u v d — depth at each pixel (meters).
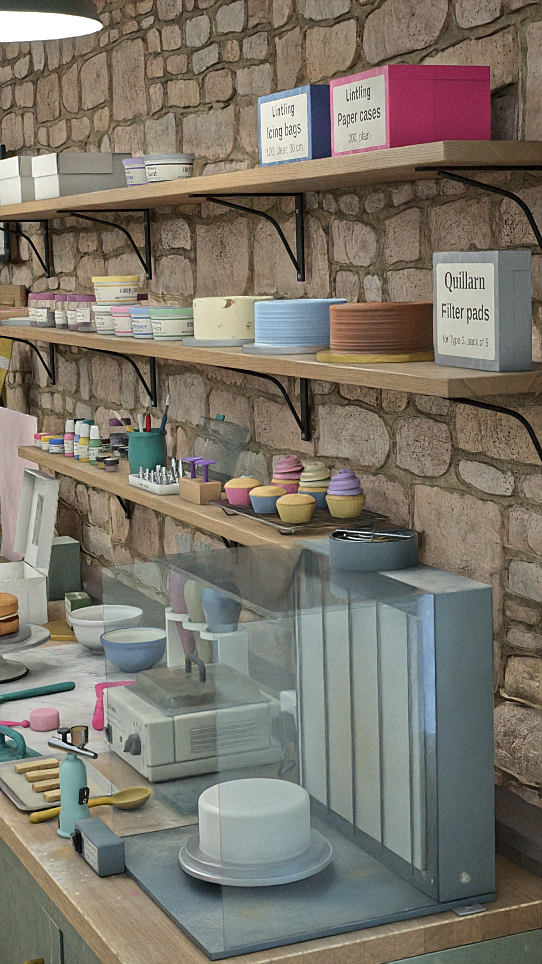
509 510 2.497
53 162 3.733
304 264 3.058
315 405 3.090
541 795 2.476
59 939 2.419
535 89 2.334
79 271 4.384
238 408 3.447
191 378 3.689
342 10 2.862
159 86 3.726
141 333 3.316
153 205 3.582
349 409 2.966
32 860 2.475
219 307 2.972
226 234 3.426
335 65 2.893
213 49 3.412
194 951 2.110
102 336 3.464
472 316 2.238
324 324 2.710
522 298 2.175
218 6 3.360
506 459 2.487
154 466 3.485
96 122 4.161
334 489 2.751
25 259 4.879
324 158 2.384
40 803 2.689
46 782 2.755
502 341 2.172
